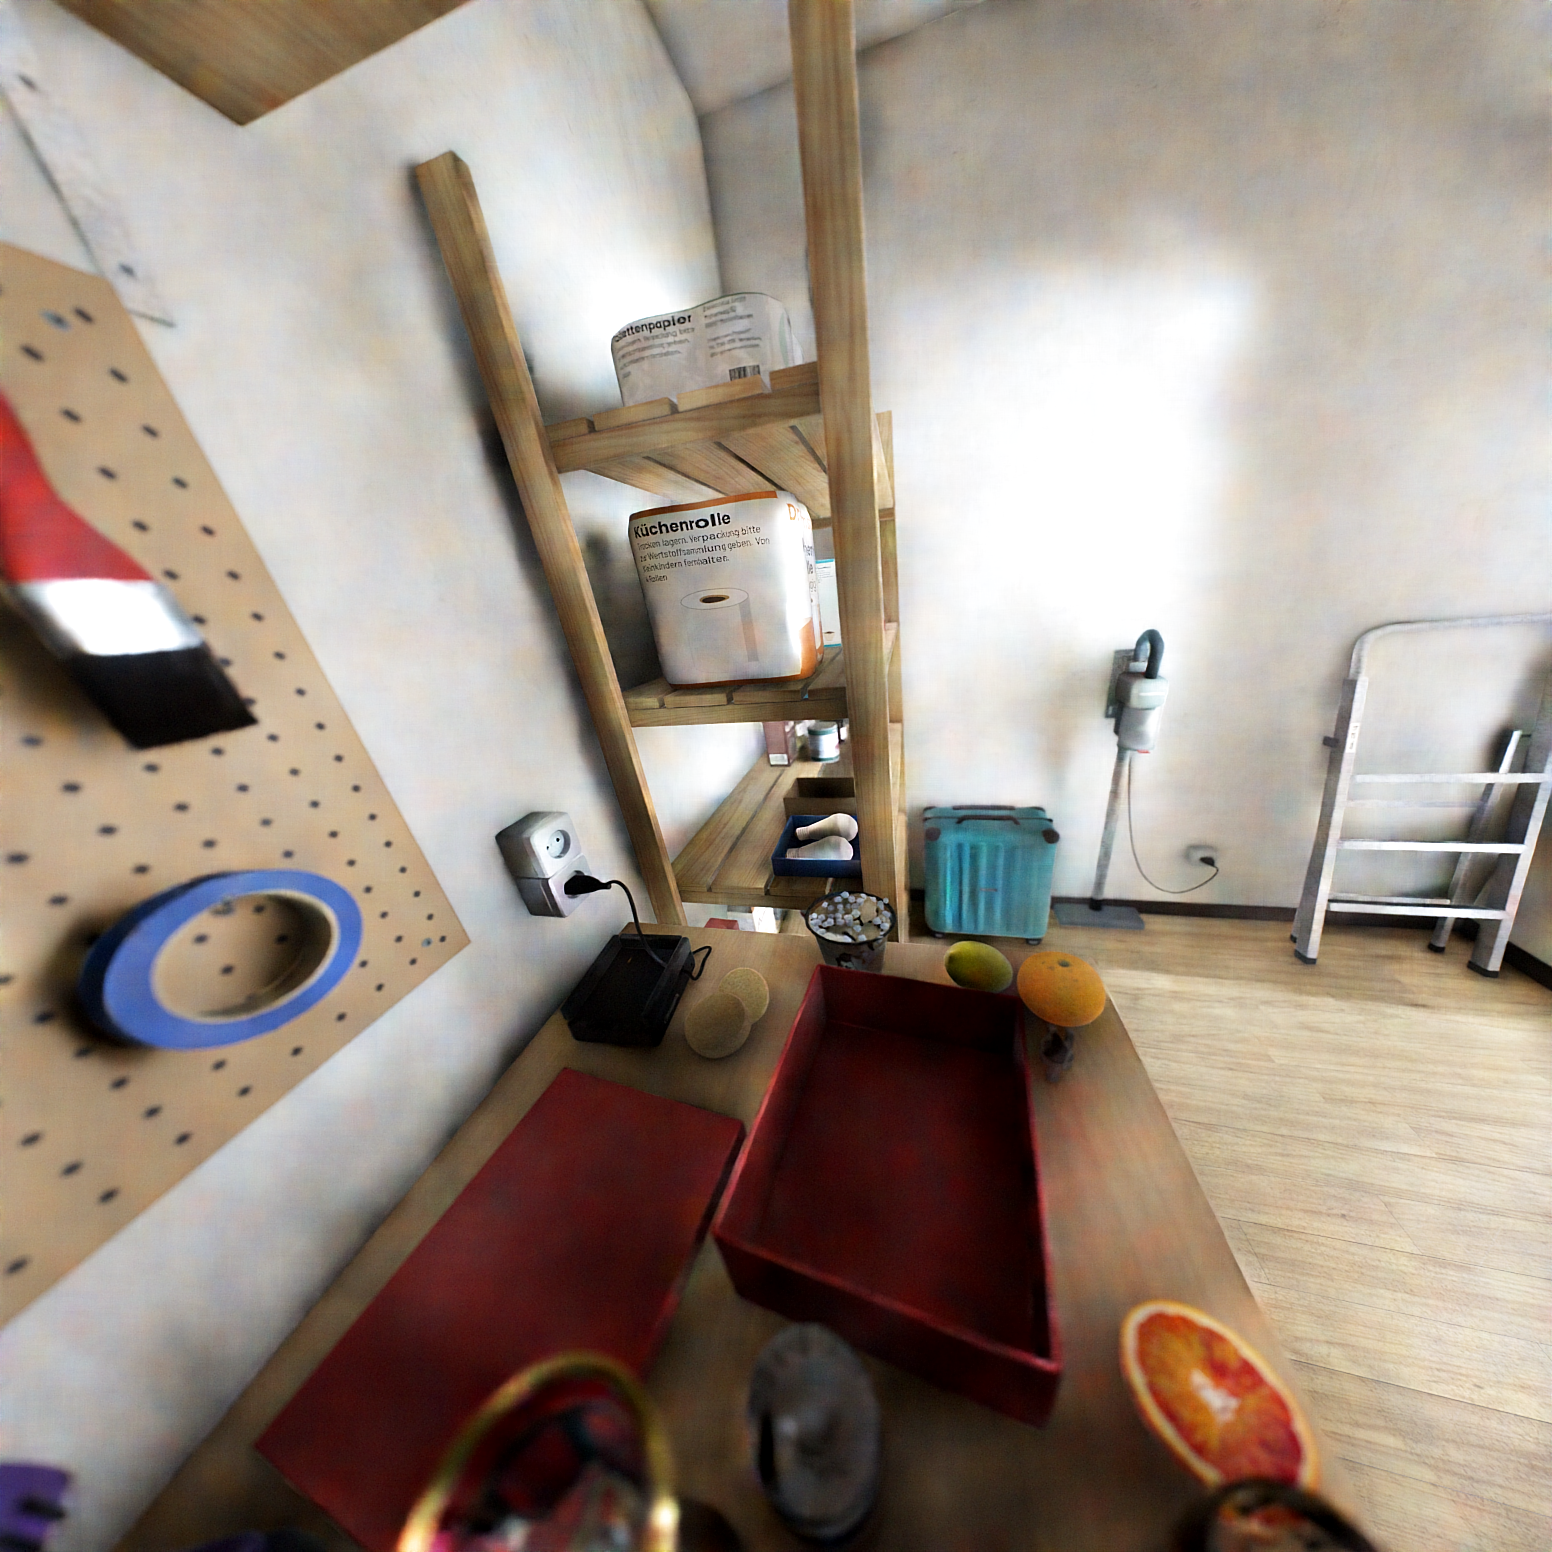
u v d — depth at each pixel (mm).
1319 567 1219
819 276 412
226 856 307
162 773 282
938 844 1535
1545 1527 615
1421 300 997
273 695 331
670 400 501
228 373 329
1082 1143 393
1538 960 1328
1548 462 1054
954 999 456
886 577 1380
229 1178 319
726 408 487
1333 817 1341
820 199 391
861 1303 265
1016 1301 310
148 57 292
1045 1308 262
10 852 234
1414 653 1251
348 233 403
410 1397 287
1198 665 1373
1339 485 1145
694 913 992
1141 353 1125
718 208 1183
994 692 1535
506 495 555
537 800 588
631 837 749
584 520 688
